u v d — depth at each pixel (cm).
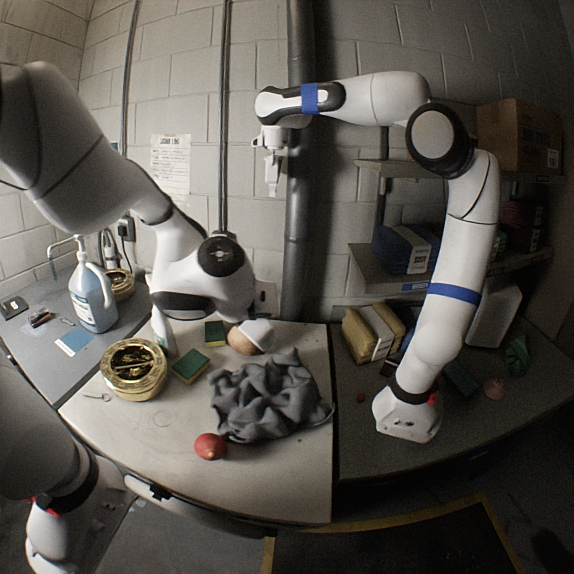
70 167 15.2
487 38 54.6
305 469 19.8
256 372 46.6
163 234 37.0
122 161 22.6
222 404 35.9
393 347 56.1
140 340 52.0
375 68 72.0
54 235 92.5
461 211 25.1
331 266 82.0
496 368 25.6
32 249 76.3
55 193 14.6
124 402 33.3
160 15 89.6
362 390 45.0
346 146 77.7
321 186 80.6
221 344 61.1
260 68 81.7
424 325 24.1
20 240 69.3
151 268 102.5
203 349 59.5
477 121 59.7
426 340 22.1
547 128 29.8
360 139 75.9
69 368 36.2
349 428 32.6
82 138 16.3
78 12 91.0
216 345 60.8
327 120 78.1
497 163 20.8
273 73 80.8
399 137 72.3
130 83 95.9
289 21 68.7
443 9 60.1
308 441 27.5
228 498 13.2
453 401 25.7
